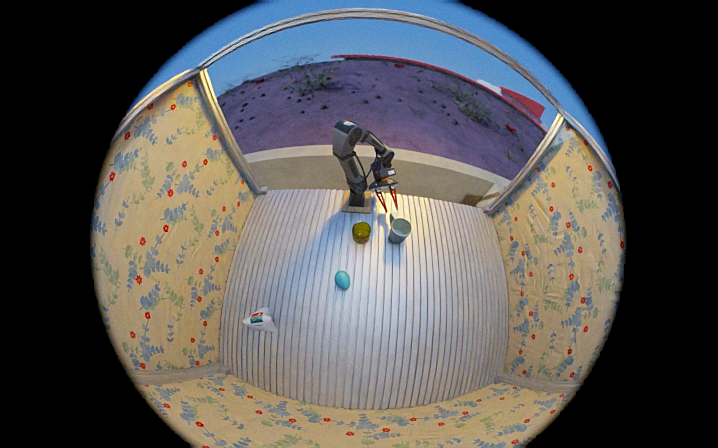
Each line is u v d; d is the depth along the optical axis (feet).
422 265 2.231
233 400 0.814
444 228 2.527
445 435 0.548
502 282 2.081
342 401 1.431
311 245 2.339
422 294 2.057
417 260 2.262
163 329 0.649
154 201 0.664
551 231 1.144
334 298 2.070
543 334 0.920
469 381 1.416
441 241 2.421
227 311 1.845
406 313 1.957
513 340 1.496
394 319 1.923
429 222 2.536
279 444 0.412
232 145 1.625
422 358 1.677
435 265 2.230
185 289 1.179
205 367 1.074
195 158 1.118
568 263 0.783
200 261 1.499
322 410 1.235
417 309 1.972
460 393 1.338
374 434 0.790
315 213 2.572
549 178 1.043
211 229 1.700
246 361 1.552
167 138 0.550
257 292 2.015
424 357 1.695
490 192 4.595
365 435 0.775
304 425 0.840
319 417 1.062
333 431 0.818
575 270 0.635
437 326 1.861
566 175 0.680
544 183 1.174
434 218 2.573
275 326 1.832
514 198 1.944
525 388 0.634
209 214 1.625
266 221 2.513
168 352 0.574
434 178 4.832
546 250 1.241
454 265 2.231
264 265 2.212
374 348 1.761
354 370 1.627
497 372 1.385
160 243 0.818
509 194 2.029
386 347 1.766
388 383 1.536
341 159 1.587
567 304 0.658
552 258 1.106
